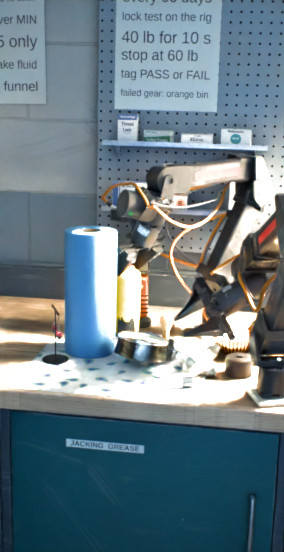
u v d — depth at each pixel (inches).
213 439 57.41
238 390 58.48
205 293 59.11
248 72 74.10
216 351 64.27
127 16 74.51
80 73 77.51
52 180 80.54
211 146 72.97
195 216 78.15
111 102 76.71
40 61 77.66
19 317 75.85
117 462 59.04
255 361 55.89
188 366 61.92
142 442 58.33
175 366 63.17
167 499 59.15
